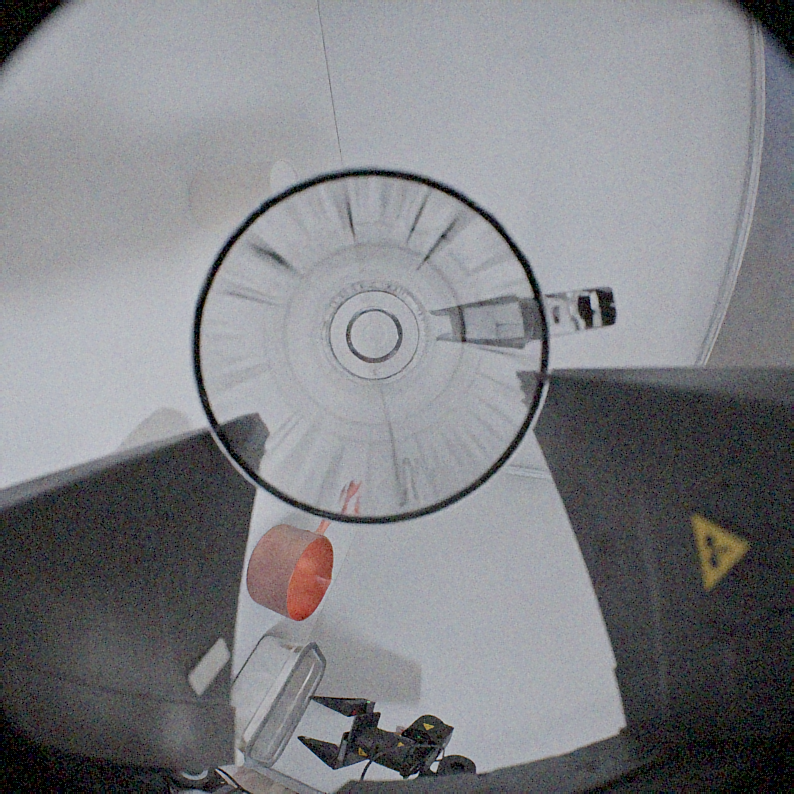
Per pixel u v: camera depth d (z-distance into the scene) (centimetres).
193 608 5.1
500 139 51.3
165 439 6.6
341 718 57.2
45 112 13.5
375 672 65.7
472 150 54.2
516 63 41.1
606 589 5.3
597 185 50.6
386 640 71.6
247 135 38.1
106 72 16.9
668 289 57.1
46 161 15.9
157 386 33.9
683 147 39.4
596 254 58.9
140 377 31.6
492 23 37.0
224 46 28.2
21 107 11.1
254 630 52.7
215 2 23.0
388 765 34.9
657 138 40.7
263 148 41.7
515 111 47.1
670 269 54.5
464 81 45.9
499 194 58.1
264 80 37.0
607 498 5.3
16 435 18.5
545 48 37.5
